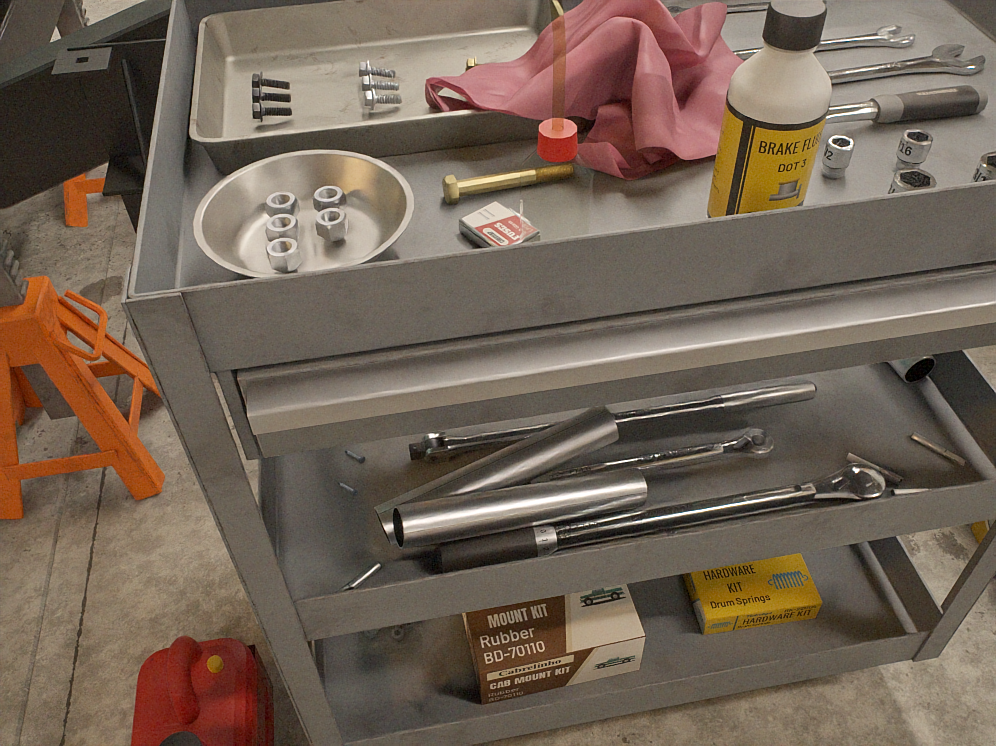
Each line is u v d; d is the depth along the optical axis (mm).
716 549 849
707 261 588
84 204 1995
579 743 1198
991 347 1696
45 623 1338
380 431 644
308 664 854
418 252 654
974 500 873
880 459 960
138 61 1078
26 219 2042
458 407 641
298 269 623
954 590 1067
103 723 1231
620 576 852
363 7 861
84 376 1372
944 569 1369
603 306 599
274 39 862
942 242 616
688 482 944
